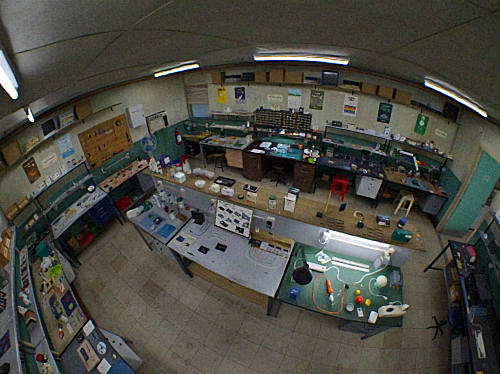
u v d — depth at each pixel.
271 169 4.572
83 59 0.492
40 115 1.223
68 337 0.590
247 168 4.009
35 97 0.485
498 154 0.883
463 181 1.812
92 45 0.397
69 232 2.145
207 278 2.021
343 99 2.992
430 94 2.061
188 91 4.255
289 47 1.433
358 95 2.818
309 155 3.519
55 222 1.703
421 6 0.167
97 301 1.597
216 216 1.925
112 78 1.687
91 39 0.337
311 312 1.781
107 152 2.780
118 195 3.249
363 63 1.789
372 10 0.333
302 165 3.377
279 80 3.087
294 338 1.536
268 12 0.538
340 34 0.750
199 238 1.809
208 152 4.895
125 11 0.274
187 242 1.755
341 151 3.588
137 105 3.047
